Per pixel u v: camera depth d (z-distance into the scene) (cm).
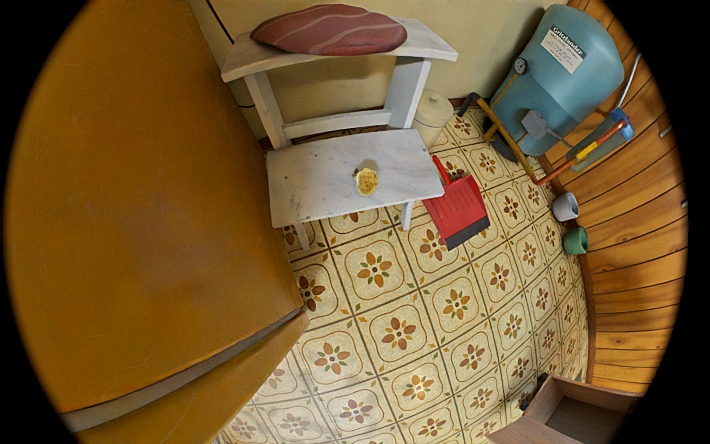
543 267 62.3
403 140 46.6
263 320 26.3
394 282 61.7
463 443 41.9
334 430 47.0
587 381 36.9
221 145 30.4
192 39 18.9
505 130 60.0
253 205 41.1
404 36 20.0
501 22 33.5
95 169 5.7
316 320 58.3
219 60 34.0
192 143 20.1
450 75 63.0
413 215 67.8
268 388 51.2
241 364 16.2
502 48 46.6
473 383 50.9
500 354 53.5
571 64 20.1
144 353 6.5
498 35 40.1
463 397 49.4
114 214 7.4
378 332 57.5
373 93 66.2
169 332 9.5
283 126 50.0
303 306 59.5
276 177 43.4
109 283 5.9
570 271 61.2
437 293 60.7
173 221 14.2
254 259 32.1
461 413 47.2
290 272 54.5
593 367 36.8
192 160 19.7
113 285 6.2
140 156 10.5
